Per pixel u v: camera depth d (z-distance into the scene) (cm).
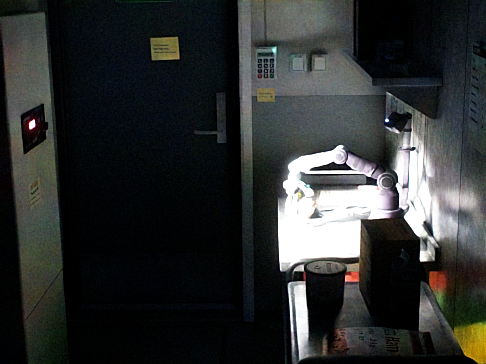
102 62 435.4
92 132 444.4
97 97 439.9
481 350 227.5
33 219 317.4
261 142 420.6
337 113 416.1
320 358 202.3
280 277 437.3
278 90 414.2
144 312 457.1
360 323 242.3
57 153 441.4
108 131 444.0
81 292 466.0
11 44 292.0
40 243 326.7
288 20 406.0
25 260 306.7
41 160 329.0
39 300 324.7
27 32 311.4
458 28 252.3
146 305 465.9
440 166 280.7
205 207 452.4
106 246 459.2
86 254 460.5
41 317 327.3
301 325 241.5
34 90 320.0
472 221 236.6
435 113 287.5
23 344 308.0
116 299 466.3
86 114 442.2
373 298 246.2
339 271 249.4
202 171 447.7
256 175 424.7
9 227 297.4
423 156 310.4
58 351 353.0
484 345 224.3
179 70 435.3
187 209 453.0
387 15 332.5
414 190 332.0
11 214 296.3
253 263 434.5
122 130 443.7
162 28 430.5
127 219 455.2
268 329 429.3
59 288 355.4
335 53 409.1
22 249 303.1
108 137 444.8
